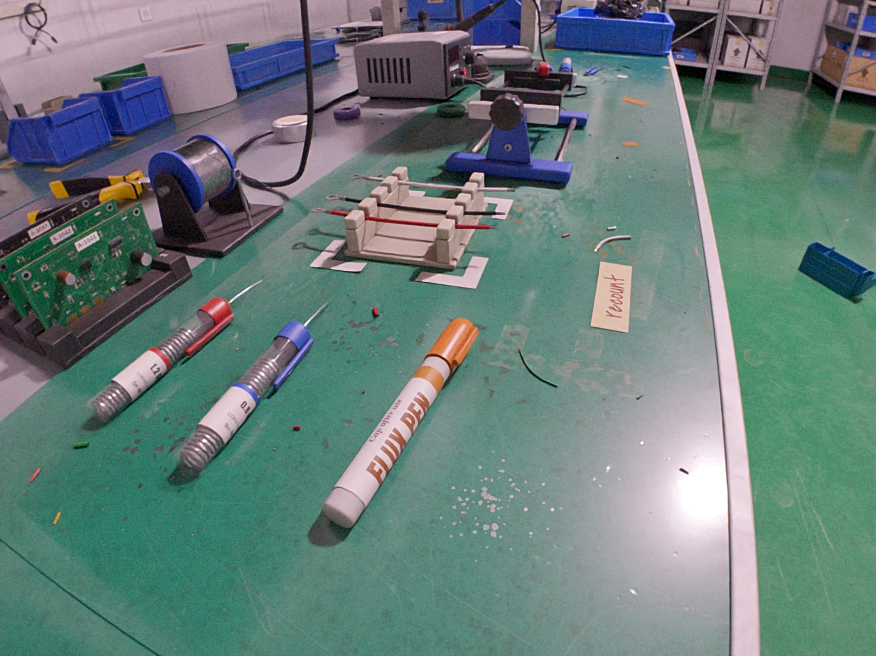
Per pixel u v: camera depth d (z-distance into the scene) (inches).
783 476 42.41
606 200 17.48
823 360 54.60
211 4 126.87
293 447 9.12
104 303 12.26
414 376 9.73
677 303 12.33
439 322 12.03
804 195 94.48
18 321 11.50
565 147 20.77
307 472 8.66
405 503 8.11
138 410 9.94
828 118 149.89
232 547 7.49
